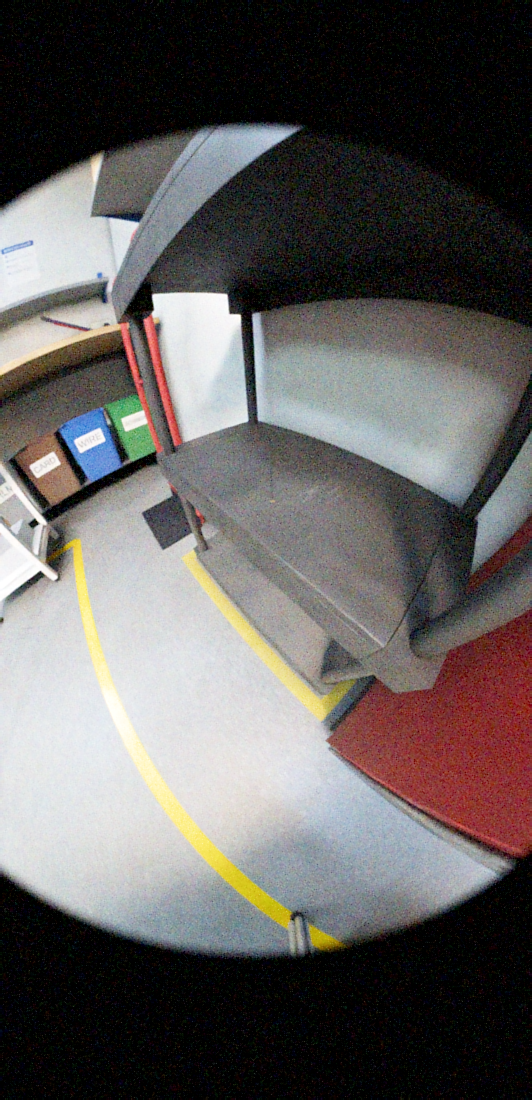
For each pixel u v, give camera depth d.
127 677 0.474
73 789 0.214
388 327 0.201
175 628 0.584
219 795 0.275
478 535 0.264
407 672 0.132
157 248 0.067
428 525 0.237
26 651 0.478
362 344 0.254
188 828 0.205
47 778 0.209
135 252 0.079
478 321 0.097
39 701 0.370
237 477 0.331
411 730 0.156
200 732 0.386
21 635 0.518
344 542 0.226
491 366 0.124
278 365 0.417
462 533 0.223
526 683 0.063
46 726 0.322
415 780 0.087
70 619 0.590
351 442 0.406
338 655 0.450
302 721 0.397
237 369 0.522
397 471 0.355
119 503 1.069
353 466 0.346
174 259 0.118
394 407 0.288
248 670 0.497
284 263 0.153
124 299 0.151
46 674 0.438
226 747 0.361
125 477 1.290
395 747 0.152
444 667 0.199
